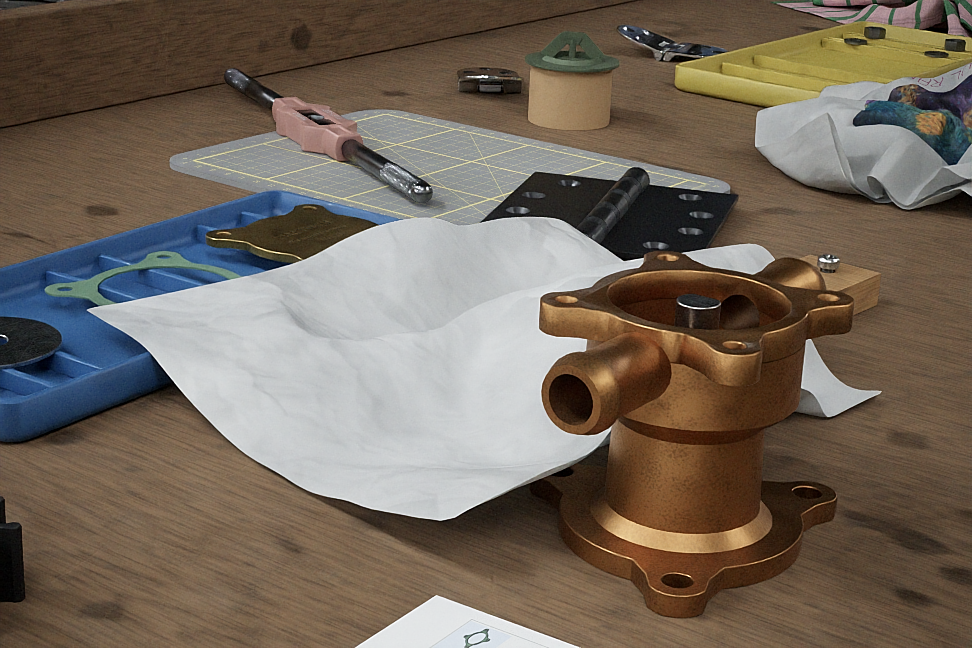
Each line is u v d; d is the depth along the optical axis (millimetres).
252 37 1104
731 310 544
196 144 953
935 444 607
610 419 466
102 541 516
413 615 481
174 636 467
